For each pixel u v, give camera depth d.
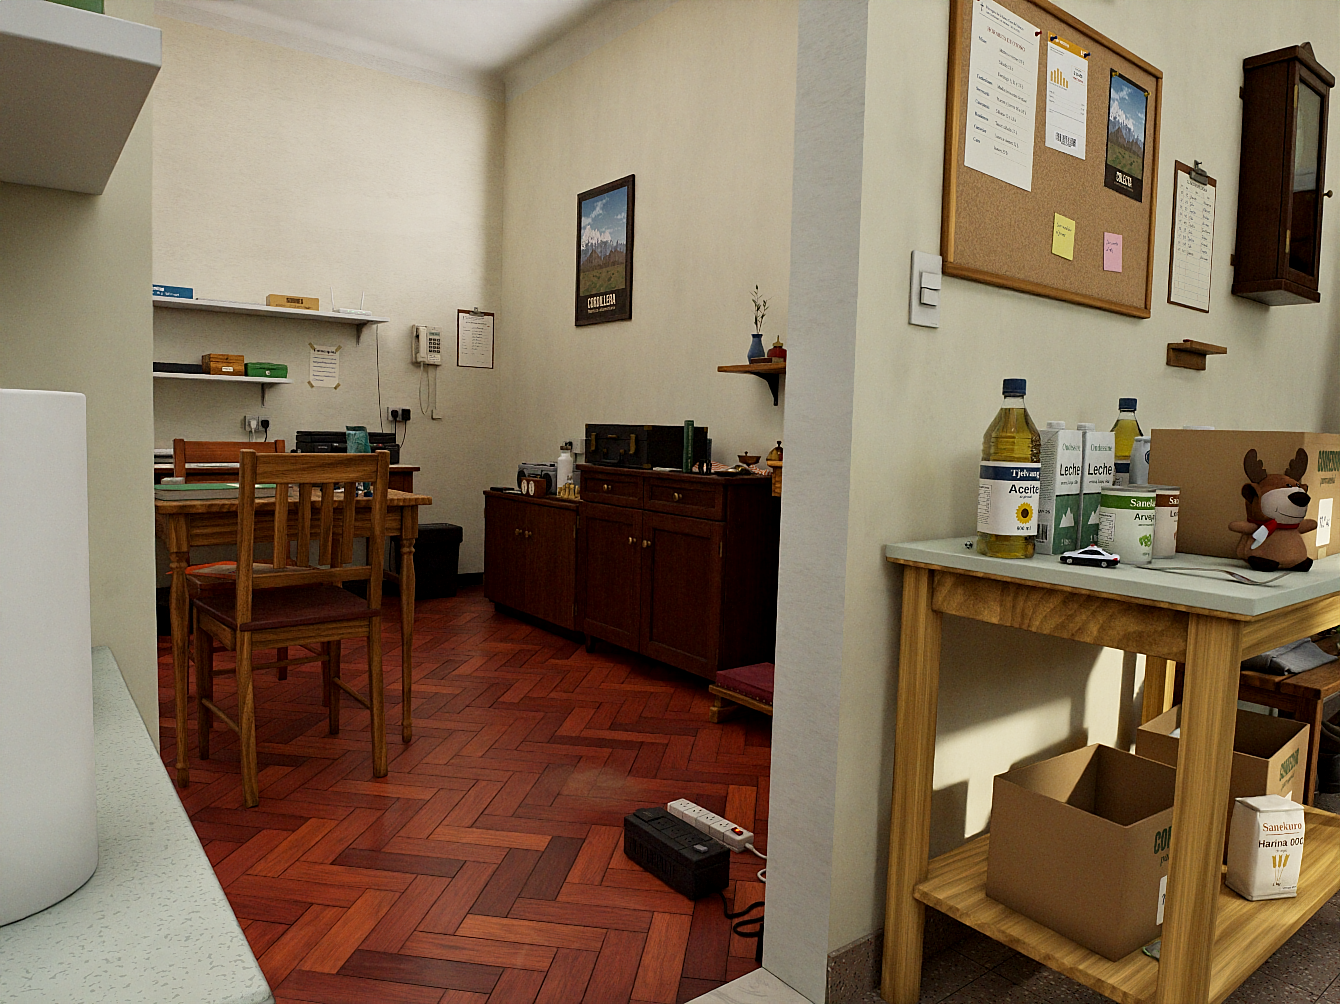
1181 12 1.962
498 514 4.382
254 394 4.410
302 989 1.464
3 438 0.335
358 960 1.552
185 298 3.987
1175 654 1.113
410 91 4.765
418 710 2.935
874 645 1.457
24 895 0.350
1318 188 2.260
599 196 4.308
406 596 2.595
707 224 3.692
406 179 4.792
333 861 1.903
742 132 3.508
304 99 4.440
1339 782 2.019
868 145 1.359
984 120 1.515
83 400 0.376
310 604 2.391
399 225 4.789
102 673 0.694
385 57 4.668
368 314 4.538
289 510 2.374
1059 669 1.834
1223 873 1.492
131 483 0.797
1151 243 1.907
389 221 4.754
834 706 1.425
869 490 1.420
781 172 3.341
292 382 4.260
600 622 3.620
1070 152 1.691
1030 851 1.340
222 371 4.099
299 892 1.771
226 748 2.535
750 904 1.783
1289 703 1.899
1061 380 1.752
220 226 4.255
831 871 1.436
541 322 4.817
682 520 3.162
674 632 3.228
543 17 4.278
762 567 3.112
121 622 0.800
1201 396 2.161
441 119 4.883
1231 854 1.433
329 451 4.247
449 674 3.369
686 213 3.801
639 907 1.760
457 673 3.386
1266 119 2.156
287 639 2.229
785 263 3.337
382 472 2.303
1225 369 2.239
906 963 1.447
